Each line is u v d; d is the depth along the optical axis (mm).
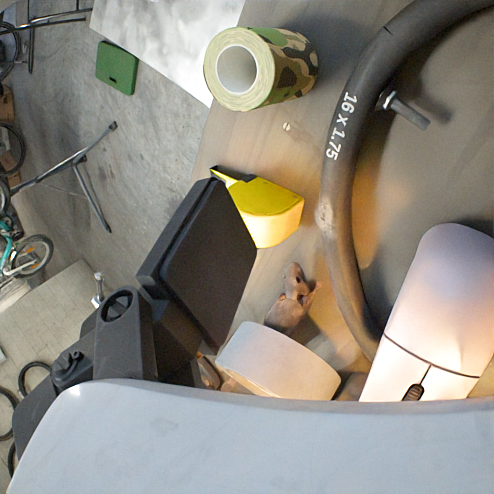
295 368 261
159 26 427
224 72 181
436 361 146
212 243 90
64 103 2155
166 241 78
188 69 443
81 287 3179
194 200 88
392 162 192
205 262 86
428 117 163
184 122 1528
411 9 118
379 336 246
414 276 160
